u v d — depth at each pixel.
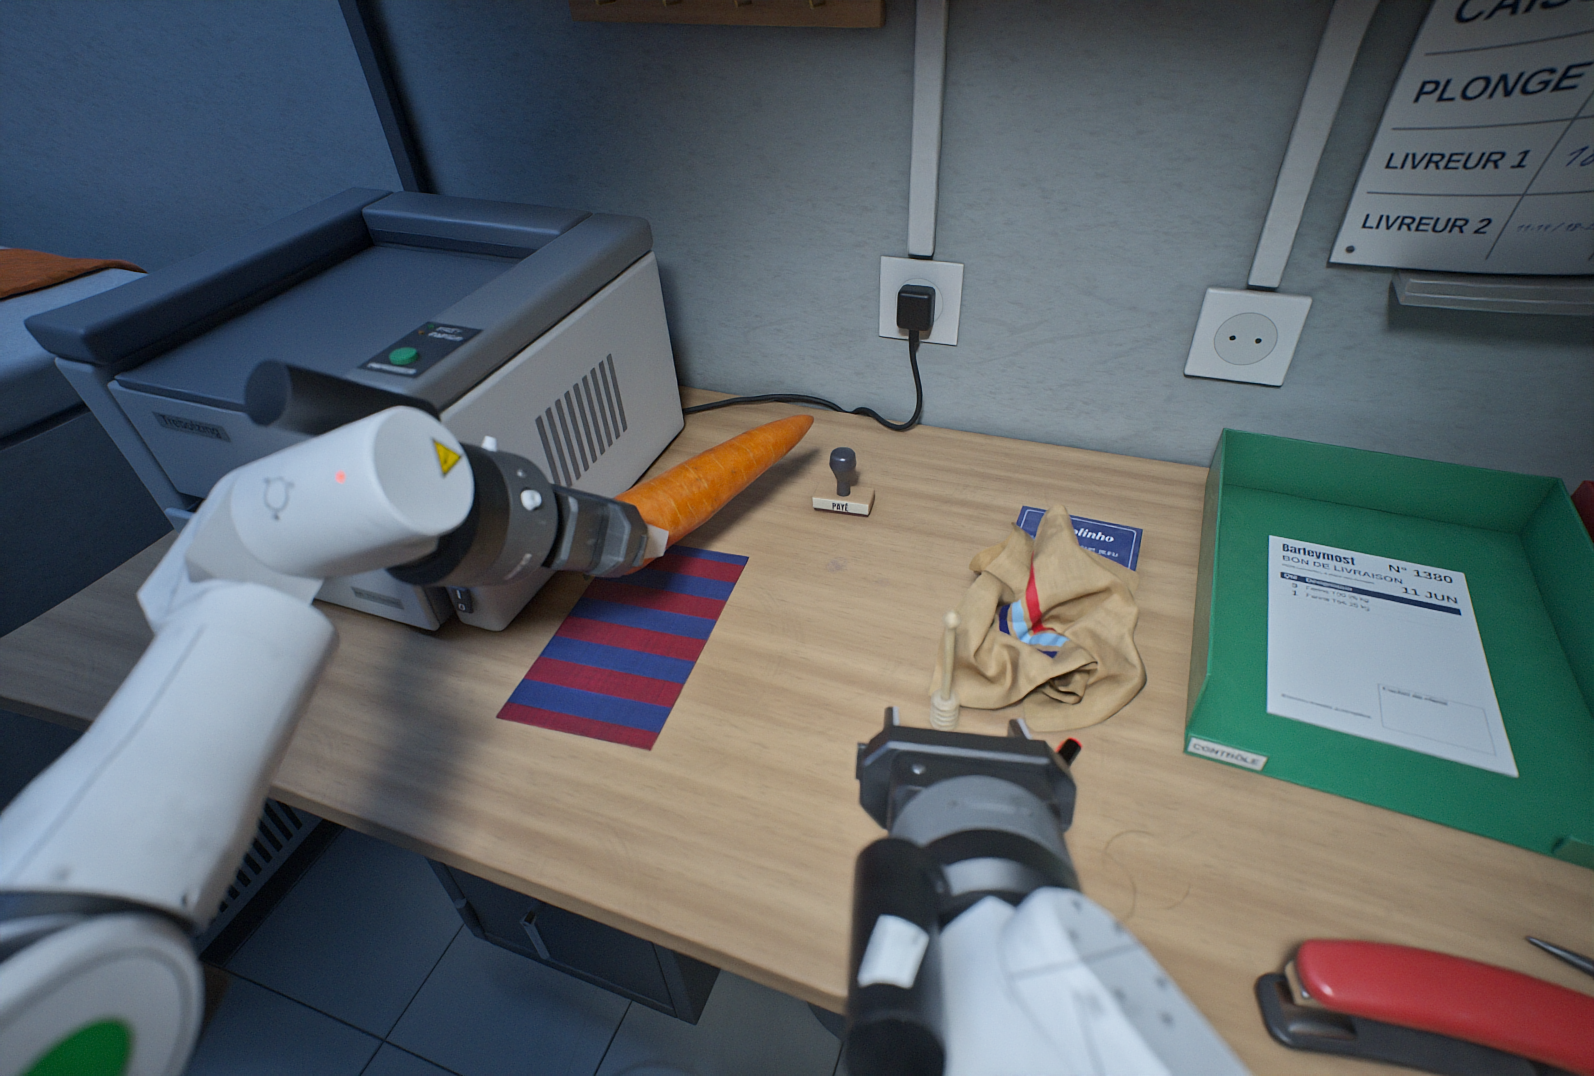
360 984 1.255
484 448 0.523
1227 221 0.718
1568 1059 0.417
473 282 0.787
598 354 0.760
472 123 0.918
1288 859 0.537
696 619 0.718
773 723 0.633
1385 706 0.616
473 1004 1.225
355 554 0.436
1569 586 0.664
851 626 0.706
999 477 0.857
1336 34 0.610
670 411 0.905
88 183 1.194
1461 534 0.756
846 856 0.550
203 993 0.296
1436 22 0.594
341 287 0.789
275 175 1.064
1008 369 0.869
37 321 0.666
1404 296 0.658
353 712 0.661
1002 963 0.290
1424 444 0.772
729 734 0.627
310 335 0.715
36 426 0.951
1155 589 0.725
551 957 1.232
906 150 0.774
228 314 0.764
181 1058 0.278
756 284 0.913
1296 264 0.719
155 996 0.269
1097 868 0.537
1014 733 0.528
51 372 0.937
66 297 1.041
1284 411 0.798
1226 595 0.711
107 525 1.012
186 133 1.074
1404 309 0.711
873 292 0.870
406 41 0.887
